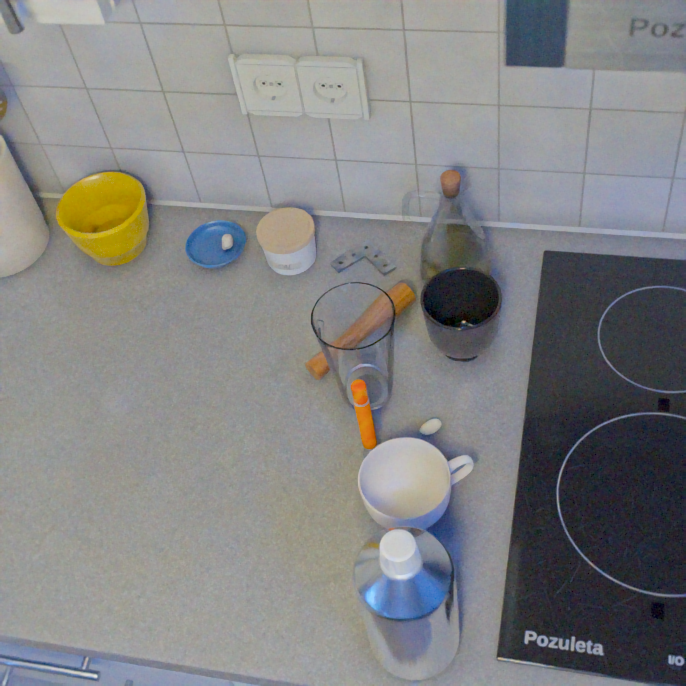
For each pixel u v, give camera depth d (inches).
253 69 46.38
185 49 46.68
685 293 47.97
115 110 50.79
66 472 46.65
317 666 40.08
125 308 51.89
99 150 53.44
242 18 44.61
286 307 50.67
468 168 49.30
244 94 47.73
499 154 48.16
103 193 53.91
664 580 40.16
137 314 51.57
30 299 53.02
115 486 45.91
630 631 39.17
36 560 44.25
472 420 45.66
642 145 46.02
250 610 41.75
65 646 41.96
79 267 53.91
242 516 44.28
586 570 40.77
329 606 41.45
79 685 53.63
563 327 47.68
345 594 41.66
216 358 49.37
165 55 47.21
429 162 49.48
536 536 41.86
